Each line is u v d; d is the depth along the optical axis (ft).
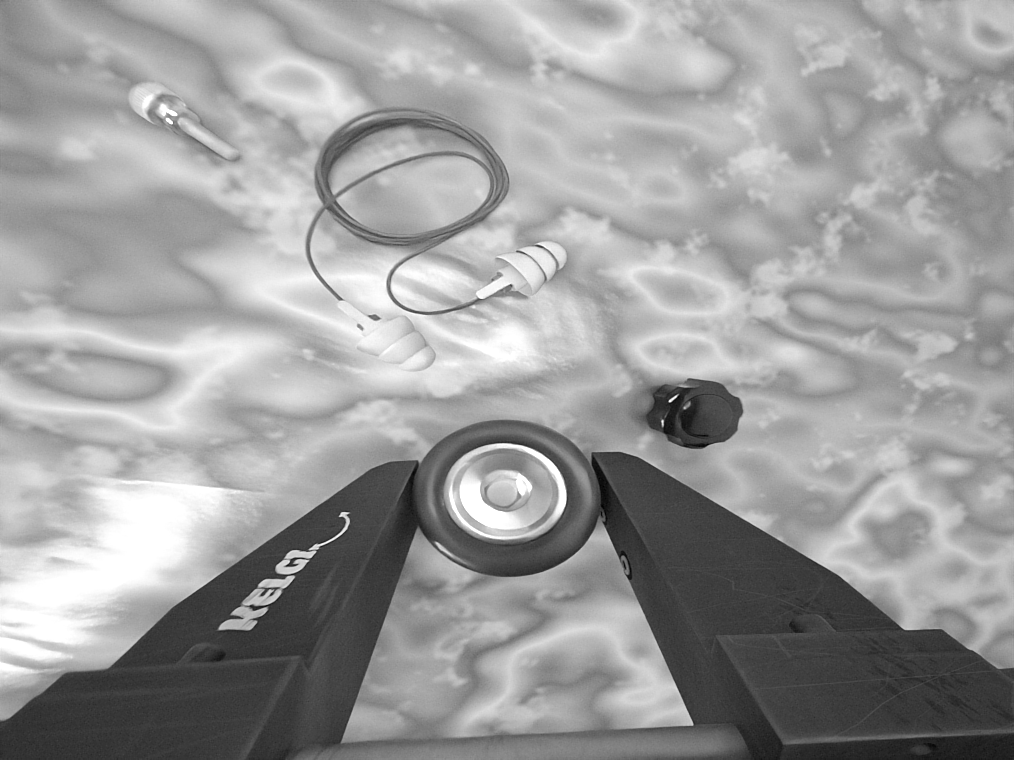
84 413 0.526
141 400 0.536
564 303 0.626
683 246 0.652
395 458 0.602
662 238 0.644
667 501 0.302
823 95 0.671
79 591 0.544
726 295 0.674
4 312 0.500
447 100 0.568
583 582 0.677
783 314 0.696
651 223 0.639
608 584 0.685
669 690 0.727
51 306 0.509
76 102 0.494
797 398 0.717
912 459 0.777
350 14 0.537
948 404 0.780
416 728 0.648
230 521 0.570
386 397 0.592
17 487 0.520
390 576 0.287
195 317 0.538
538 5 0.578
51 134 0.492
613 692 0.707
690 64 0.626
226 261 0.538
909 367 0.755
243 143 0.529
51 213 0.500
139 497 0.546
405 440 0.602
